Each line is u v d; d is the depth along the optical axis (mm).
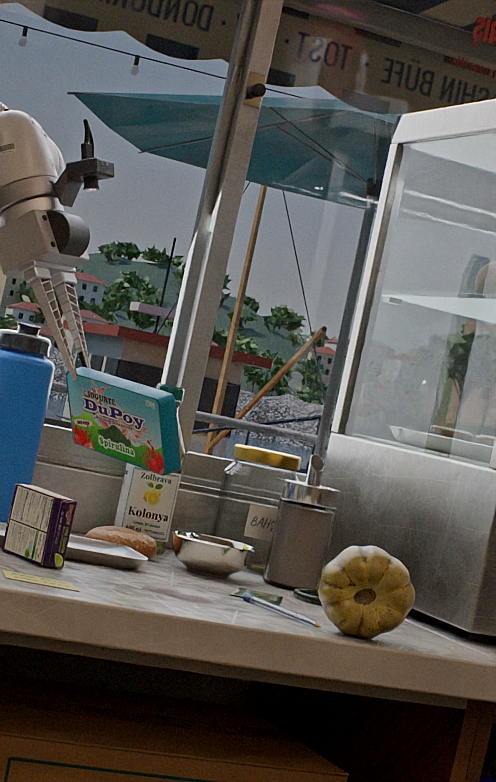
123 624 1559
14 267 1686
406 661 1666
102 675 2190
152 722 1812
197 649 1587
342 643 1640
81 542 1949
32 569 1690
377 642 1684
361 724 1950
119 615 1557
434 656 1677
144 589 1722
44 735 1640
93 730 1711
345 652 1641
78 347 1710
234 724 1899
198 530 2215
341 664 1641
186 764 1691
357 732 1955
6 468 2017
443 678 1682
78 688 1920
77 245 1700
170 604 1648
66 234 1684
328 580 1679
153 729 1778
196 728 1829
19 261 1684
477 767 1756
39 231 1675
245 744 1800
